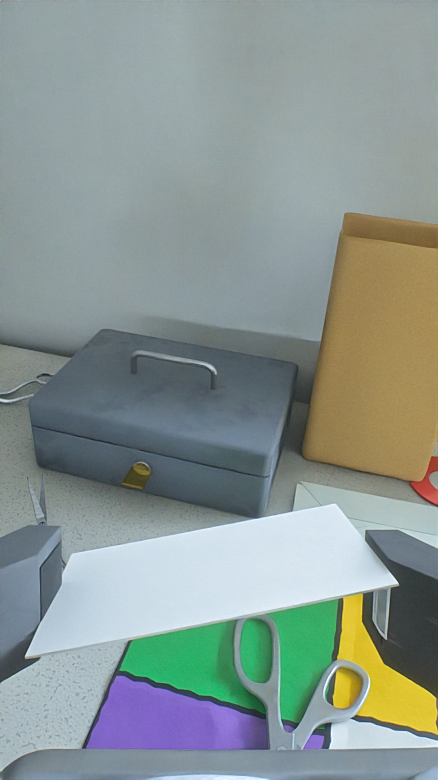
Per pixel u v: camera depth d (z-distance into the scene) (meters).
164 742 0.366
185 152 0.632
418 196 0.591
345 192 0.609
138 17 0.573
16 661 0.121
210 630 0.441
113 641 0.114
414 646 0.119
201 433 0.521
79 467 0.573
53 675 0.402
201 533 0.162
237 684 0.403
